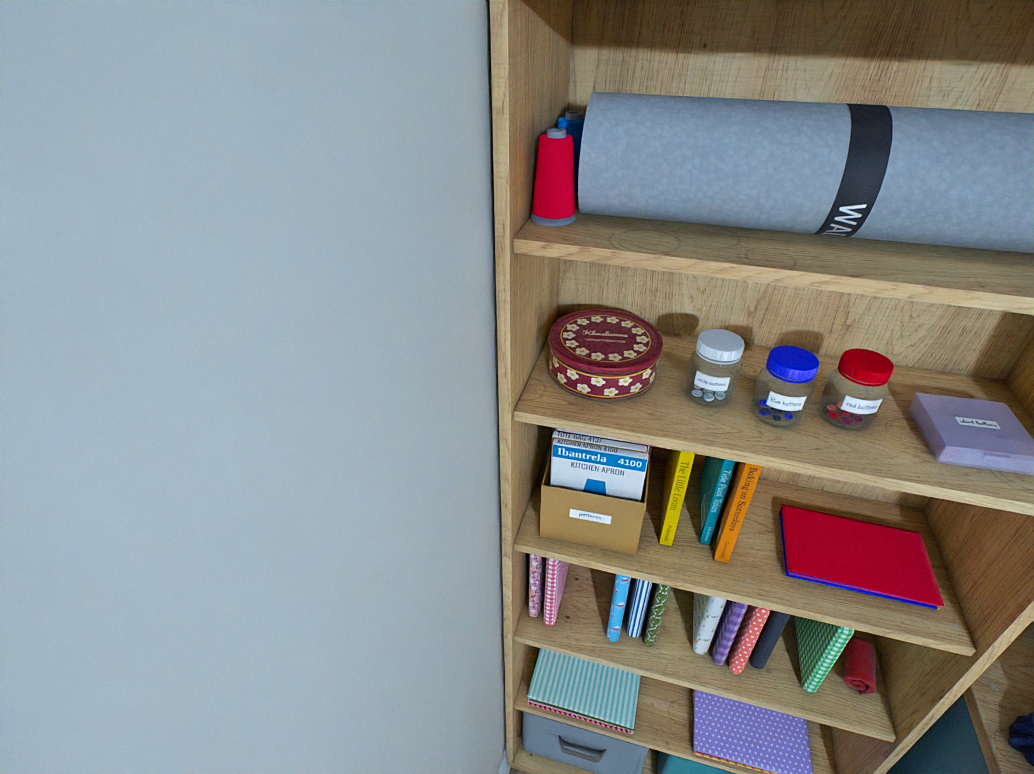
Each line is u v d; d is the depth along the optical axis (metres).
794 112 0.617
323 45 0.326
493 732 1.314
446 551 0.722
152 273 0.243
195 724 0.317
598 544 0.995
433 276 0.535
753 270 0.619
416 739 0.731
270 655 0.377
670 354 0.953
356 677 0.517
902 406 0.844
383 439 0.489
